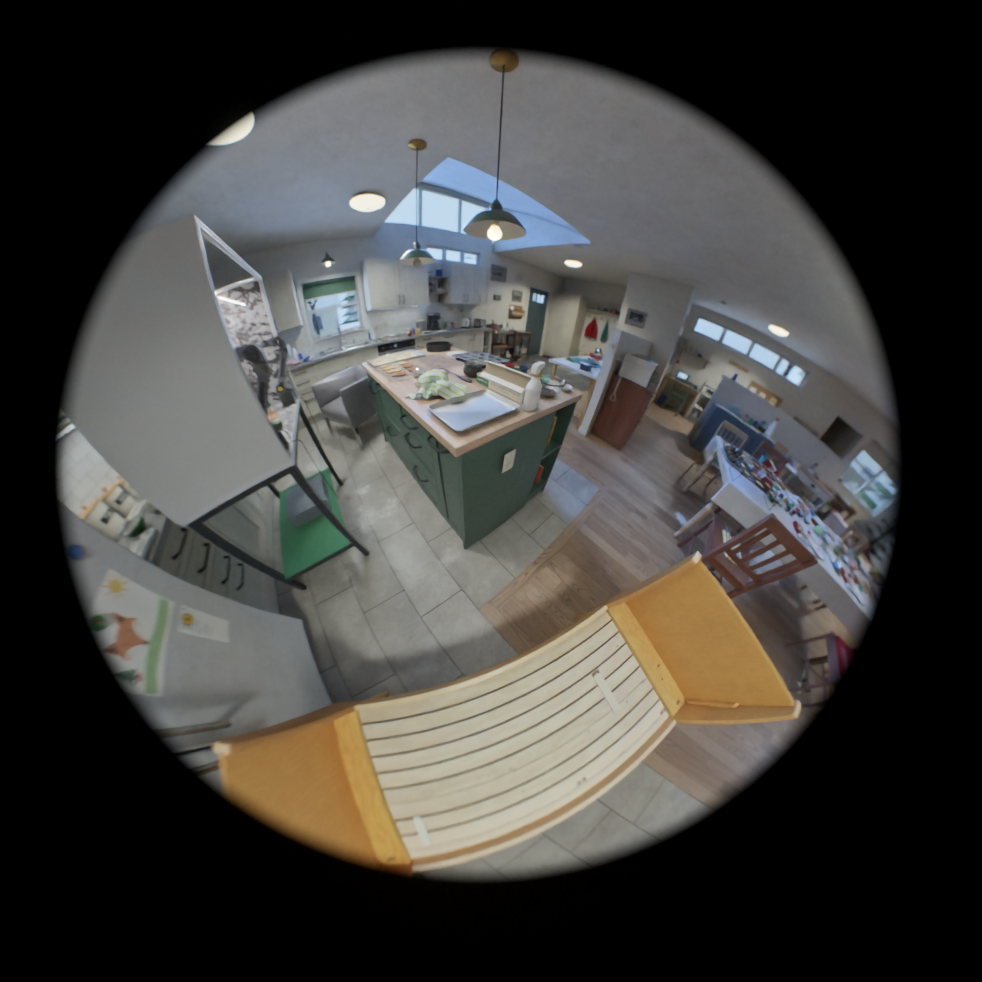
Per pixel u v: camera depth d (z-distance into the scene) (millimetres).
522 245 2339
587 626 598
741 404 1674
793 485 1107
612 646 520
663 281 1877
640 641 497
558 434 1299
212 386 266
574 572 1147
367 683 603
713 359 2475
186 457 261
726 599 256
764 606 569
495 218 418
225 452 364
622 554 1215
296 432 767
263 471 493
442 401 823
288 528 1000
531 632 882
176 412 203
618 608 621
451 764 231
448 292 2766
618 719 298
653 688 350
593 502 1587
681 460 2115
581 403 3104
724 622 243
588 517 1474
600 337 4492
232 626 296
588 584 1077
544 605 998
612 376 1908
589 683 427
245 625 353
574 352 5174
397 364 1364
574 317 4293
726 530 806
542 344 5426
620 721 290
